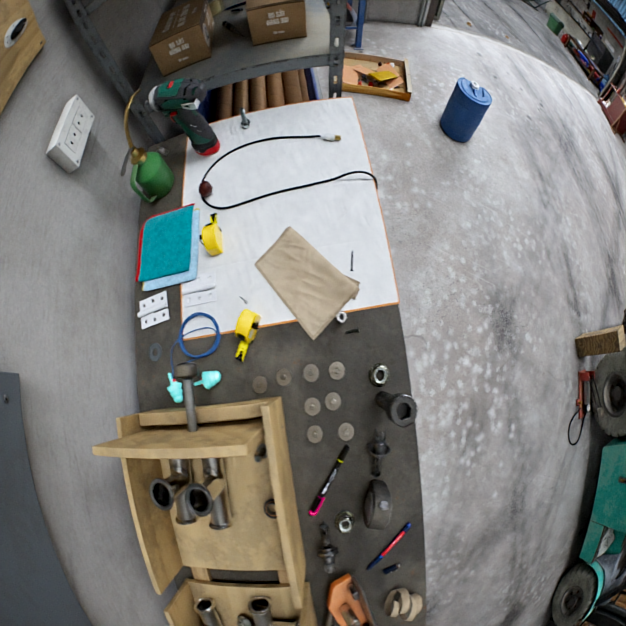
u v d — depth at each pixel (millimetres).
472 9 1887
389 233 1412
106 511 328
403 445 452
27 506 143
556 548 1063
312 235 514
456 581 1101
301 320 488
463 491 1195
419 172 1470
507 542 1121
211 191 522
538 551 1081
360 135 549
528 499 1158
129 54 443
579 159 1522
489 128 1535
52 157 268
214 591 388
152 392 475
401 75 1607
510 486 1181
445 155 1491
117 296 479
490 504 1172
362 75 1602
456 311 1341
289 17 433
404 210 1432
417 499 436
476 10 1890
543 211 1430
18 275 222
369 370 472
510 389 1268
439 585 1104
